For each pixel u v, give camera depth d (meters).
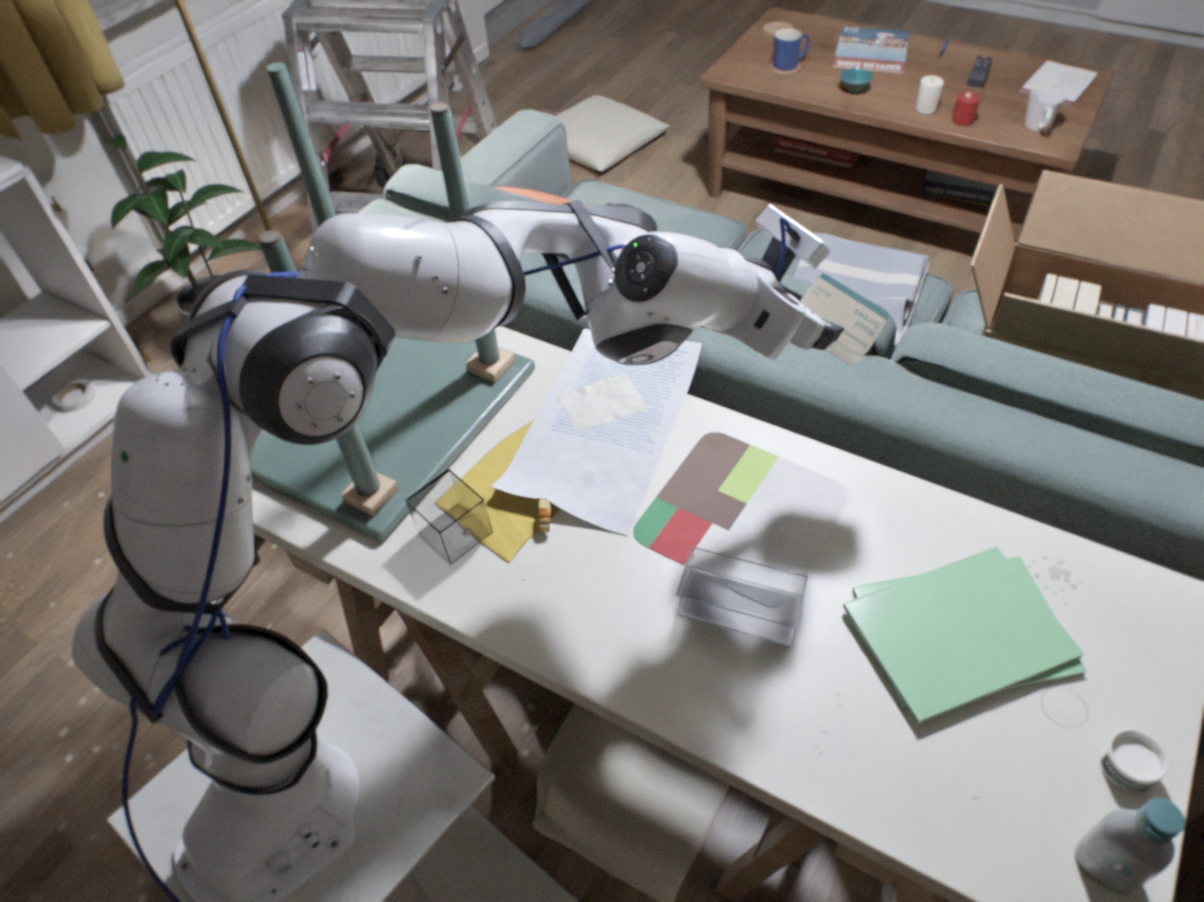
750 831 1.710
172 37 2.603
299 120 1.276
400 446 1.351
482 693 1.680
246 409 0.709
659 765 1.796
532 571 1.219
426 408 1.401
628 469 1.327
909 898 1.209
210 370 0.736
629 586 1.196
